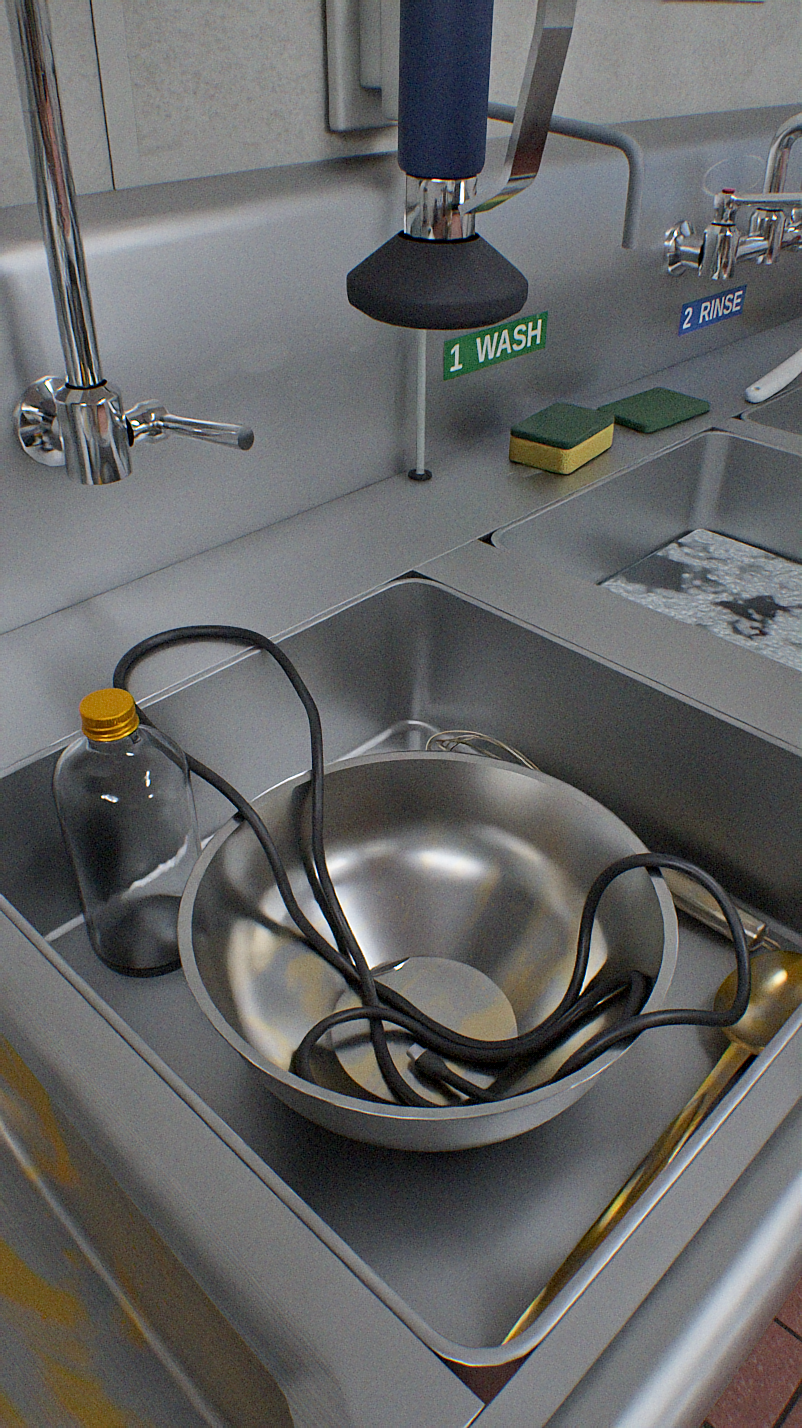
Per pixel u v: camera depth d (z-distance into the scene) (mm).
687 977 642
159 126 700
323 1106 472
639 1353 333
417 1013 610
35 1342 345
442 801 662
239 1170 399
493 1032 608
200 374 751
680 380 1174
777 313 1356
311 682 758
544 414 987
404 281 383
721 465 1059
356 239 802
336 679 777
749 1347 346
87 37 640
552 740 757
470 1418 328
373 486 927
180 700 673
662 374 1191
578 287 1028
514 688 764
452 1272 494
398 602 792
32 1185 391
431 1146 482
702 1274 354
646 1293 360
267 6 718
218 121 730
